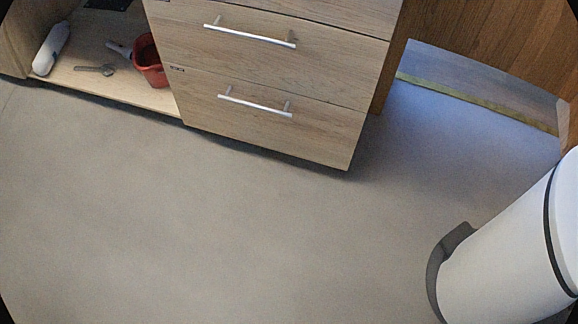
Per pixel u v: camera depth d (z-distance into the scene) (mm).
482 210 1338
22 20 1221
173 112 1337
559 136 1494
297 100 1022
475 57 1452
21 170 1345
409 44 1669
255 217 1308
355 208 1332
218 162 1390
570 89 1341
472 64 1641
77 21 1546
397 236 1292
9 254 1185
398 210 1332
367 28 742
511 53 1354
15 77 1557
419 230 1302
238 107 1136
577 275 540
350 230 1297
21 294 1121
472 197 1359
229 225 1292
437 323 1162
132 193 1328
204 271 1222
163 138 1426
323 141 1159
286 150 1275
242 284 1209
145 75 1287
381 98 1402
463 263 1021
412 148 1439
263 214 1313
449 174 1397
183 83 1109
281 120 1129
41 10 1339
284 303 1188
